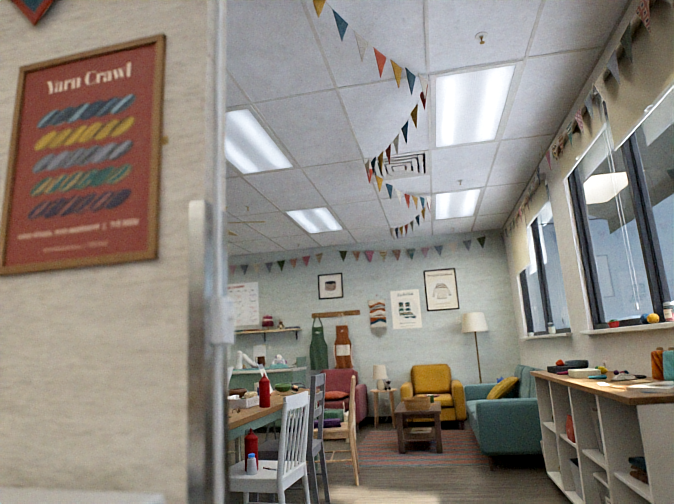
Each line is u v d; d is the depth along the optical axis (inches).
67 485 42.10
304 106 129.20
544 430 140.64
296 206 217.06
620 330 111.63
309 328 293.46
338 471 167.89
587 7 95.01
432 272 283.72
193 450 40.06
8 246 48.65
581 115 121.94
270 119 135.31
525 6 94.15
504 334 268.01
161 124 47.48
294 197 204.39
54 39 53.89
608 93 108.85
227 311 44.40
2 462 44.05
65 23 54.03
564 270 161.84
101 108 49.66
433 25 98.80
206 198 45.46
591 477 101.92
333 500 135.05
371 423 273.55
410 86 106.74
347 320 289.33
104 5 53.23
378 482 150.97
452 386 242.13
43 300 46.73
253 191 194.04
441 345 274.32
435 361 273.22
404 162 173.05
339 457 190.19
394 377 276.37
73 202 47.92
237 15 92.66
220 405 42.91
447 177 190.23
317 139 149.86
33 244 47.97
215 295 44.89
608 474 85.07
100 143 48.71
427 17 96.04
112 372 43.42
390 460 179.20
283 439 97.27
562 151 139.33
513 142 159.78
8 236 48.92
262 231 257.54
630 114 98.49
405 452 191.45
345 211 229.19
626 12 96.17
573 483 119.23
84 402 43.42
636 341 108.39
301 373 278.47
